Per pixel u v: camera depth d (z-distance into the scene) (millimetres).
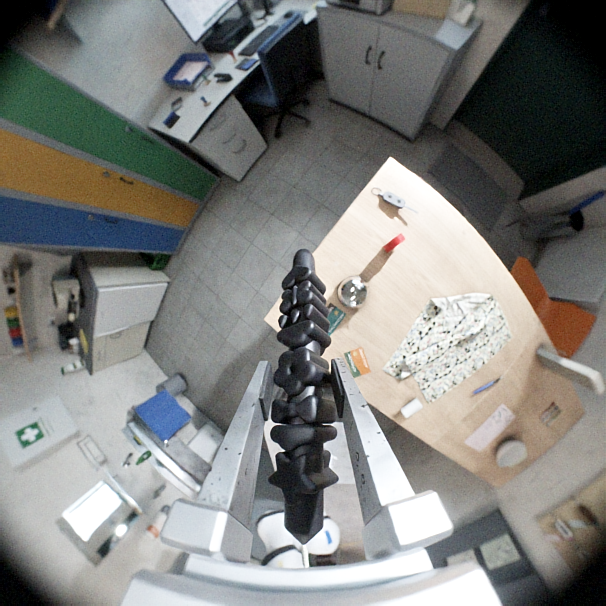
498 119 677
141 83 597
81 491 542
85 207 657
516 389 384
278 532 295
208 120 778
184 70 665
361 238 459
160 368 2091
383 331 478
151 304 1729
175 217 1409
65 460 602
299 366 108
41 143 287
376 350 488
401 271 448
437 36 318
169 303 1878
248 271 1611
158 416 1207
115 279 1201
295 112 1305
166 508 810
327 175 1357
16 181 277
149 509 771
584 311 420
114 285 1162
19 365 693
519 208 964
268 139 1403
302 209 1442
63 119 302
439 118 949
